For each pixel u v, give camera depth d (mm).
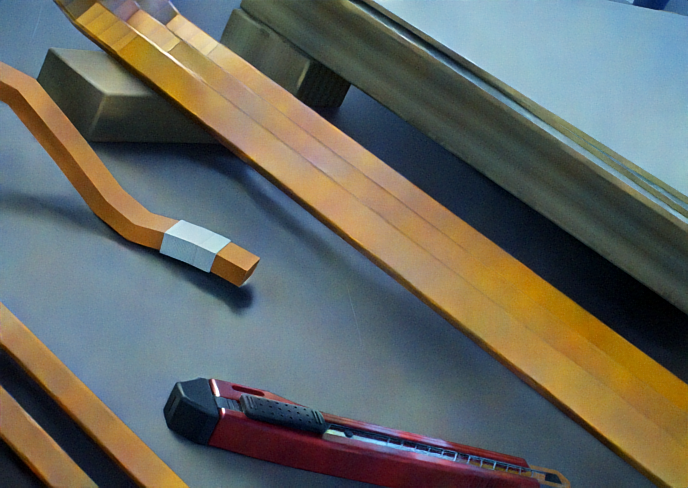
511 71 649
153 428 398
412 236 532
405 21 645
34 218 482
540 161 646
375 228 515
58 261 462
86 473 338
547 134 601
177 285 485
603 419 460
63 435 376
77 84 564
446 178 733
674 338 666
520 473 450
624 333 642
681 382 502
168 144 600
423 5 695
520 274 537
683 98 787
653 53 884
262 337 478
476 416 497
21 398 383
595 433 462
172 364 435
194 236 498
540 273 664
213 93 562
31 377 376
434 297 495
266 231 563
